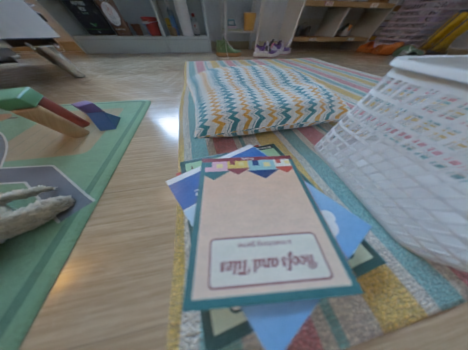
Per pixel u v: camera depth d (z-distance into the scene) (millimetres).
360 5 944
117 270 120
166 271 120
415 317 100
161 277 117
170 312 101
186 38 986
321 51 1212
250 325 85
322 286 84
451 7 818
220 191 132
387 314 101
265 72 285
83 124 274
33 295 106
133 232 142
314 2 891
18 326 95
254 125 213
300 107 211
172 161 216
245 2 1001
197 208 119
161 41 982
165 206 162
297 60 852
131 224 147
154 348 91
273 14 1091
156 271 119
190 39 998
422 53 882
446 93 83
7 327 95
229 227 108
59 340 93
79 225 144
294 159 214
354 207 159
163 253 129
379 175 190
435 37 895
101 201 166
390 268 119
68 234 137
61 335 94
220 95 205
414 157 104
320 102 218
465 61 121
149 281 115
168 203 165
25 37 396
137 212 157
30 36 400
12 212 126
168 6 861
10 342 91
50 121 209
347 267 91
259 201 125
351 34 1287
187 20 902
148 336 94
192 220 119
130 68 674
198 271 89
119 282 114
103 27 934
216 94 208
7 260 121
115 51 996
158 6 933
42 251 126
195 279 86
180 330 94
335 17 1053
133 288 112
